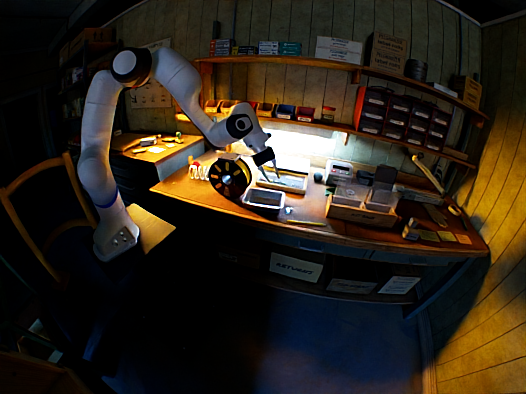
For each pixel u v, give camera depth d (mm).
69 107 1277
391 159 1151
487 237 564
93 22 1596
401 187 973
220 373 691
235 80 1182
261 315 1106
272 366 770
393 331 902
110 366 455
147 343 746
